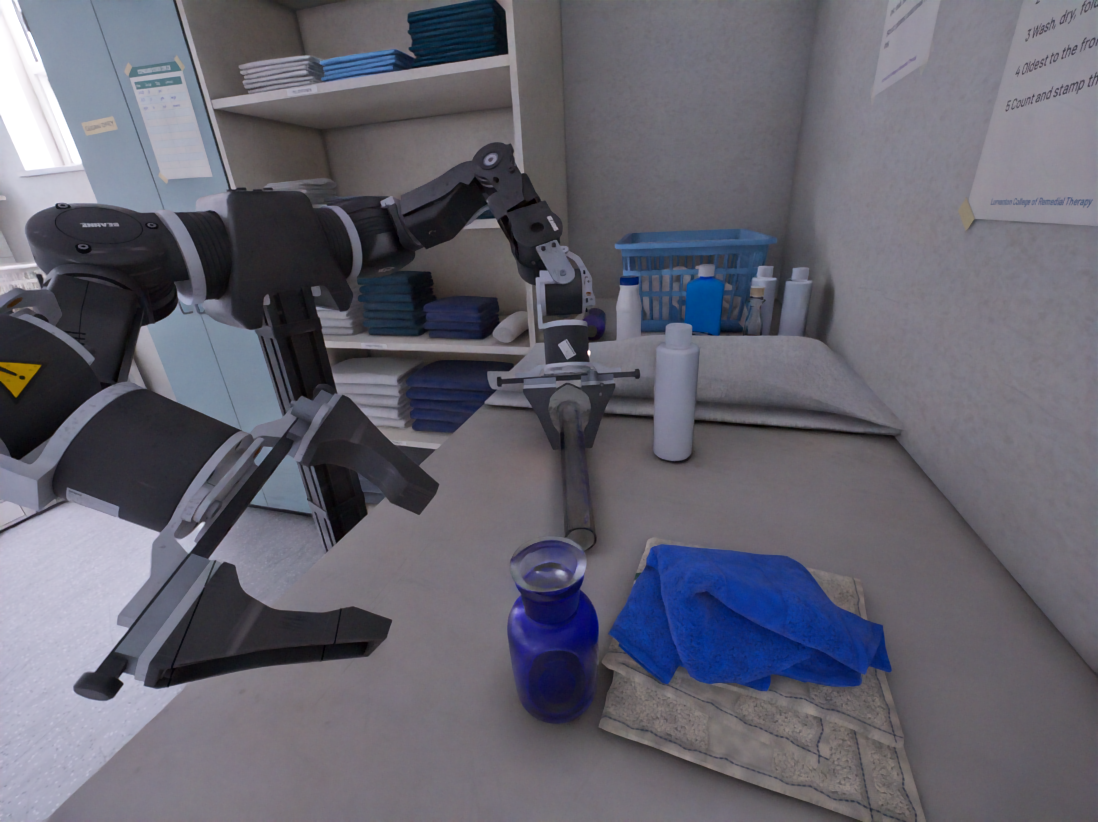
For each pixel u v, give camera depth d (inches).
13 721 48.39
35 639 58.14
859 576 15.27
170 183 57.60
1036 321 14.71
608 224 61.51
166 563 7.49
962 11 20.16
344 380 65.73
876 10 30.50
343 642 7.98
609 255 63.02
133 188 59.48
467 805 9.88
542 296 21.64
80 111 57.15
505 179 23.71
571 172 60.29
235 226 20.15
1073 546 12.82
